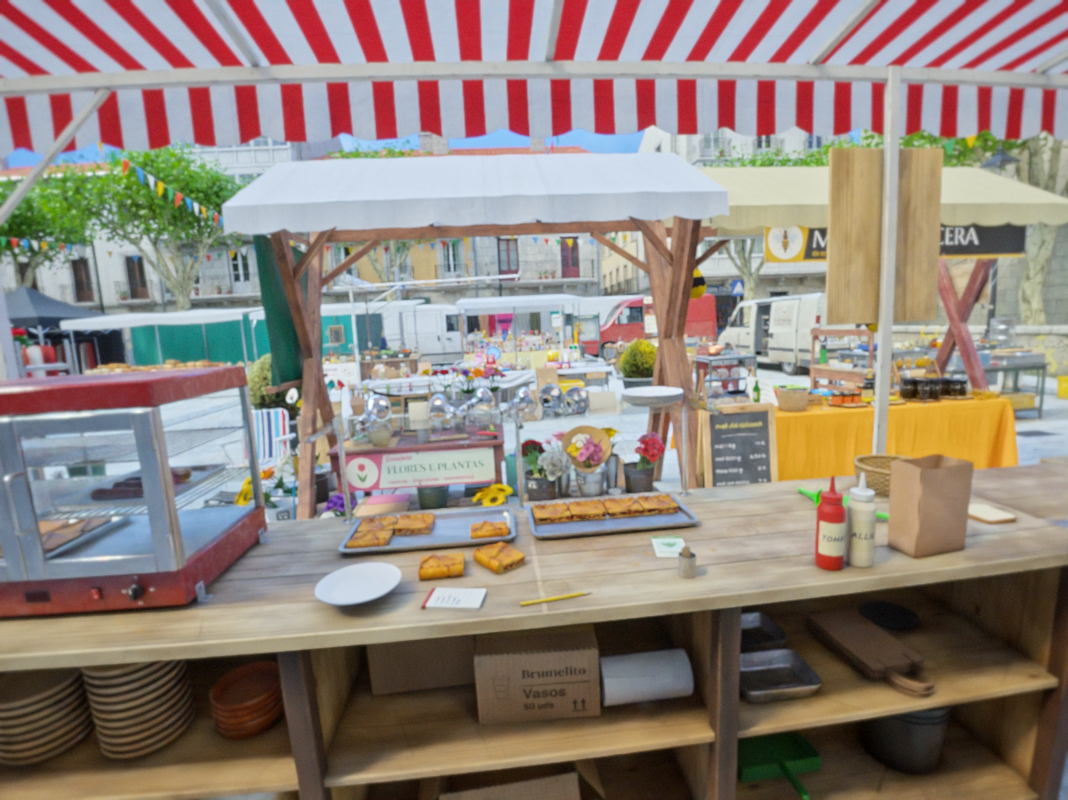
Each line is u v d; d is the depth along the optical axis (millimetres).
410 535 1443
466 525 1498
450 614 1032
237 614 1062
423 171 2955
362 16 1288
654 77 1527
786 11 1347
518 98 1583
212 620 1041
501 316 15243
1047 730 1256
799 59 1572
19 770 1103
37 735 1112
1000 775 1352
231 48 1352
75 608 1057
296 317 3127
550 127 1609
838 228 1649
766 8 1330
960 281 4091
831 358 11072
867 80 1585
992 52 1549
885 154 1618
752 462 3163
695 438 3631
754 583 1090
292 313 3111
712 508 1540
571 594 1076
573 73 1486
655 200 2622
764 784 1391
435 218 2518
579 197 2583
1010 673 1266
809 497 1586
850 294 1685
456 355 16868
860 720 1492
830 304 1684
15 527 971
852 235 1657
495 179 2831
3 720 1087
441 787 1287
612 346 14736
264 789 1061
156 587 1067
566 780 1271
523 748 1139
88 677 1105
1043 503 1423
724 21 1375
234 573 1254
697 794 1325
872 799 1319
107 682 1092
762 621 1541
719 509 1529
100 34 1249
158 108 1489
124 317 13359
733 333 14726
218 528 1288
